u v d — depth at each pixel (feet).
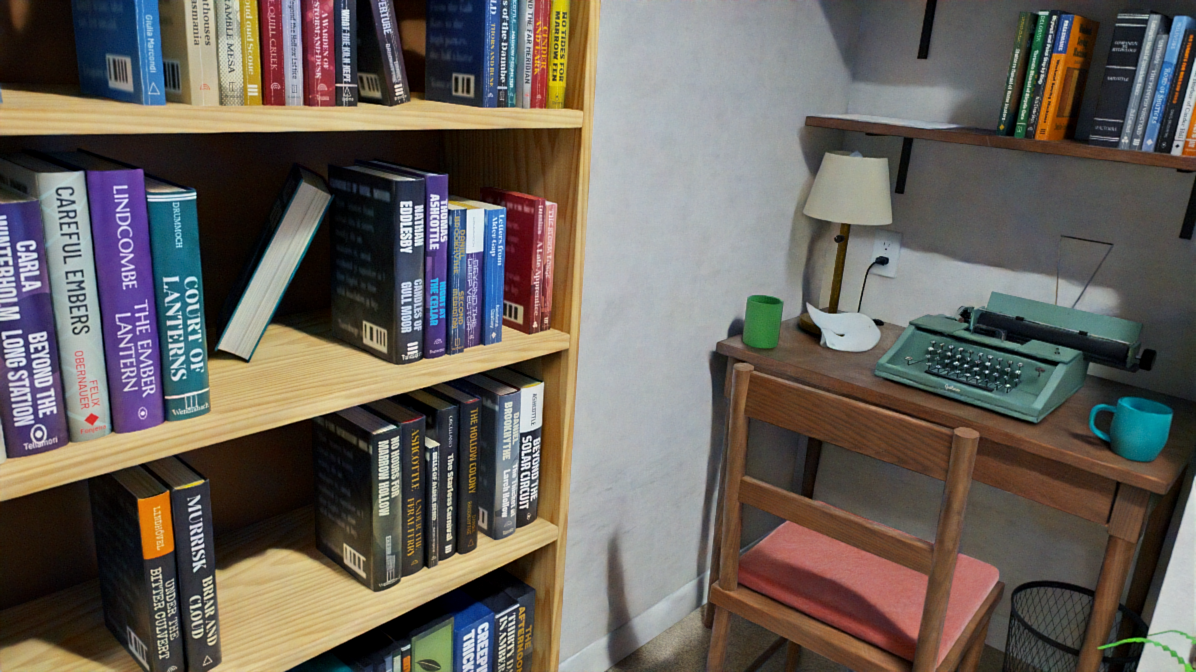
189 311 2.684
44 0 2.922
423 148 4.183
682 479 6.749
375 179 3.226
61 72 3.010
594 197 5.208
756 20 5.956
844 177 6.352
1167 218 5.843
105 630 3.237
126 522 2.879
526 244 3.735
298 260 3.228
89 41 2.620
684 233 5.963
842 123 6.362
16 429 2.427
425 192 3.254
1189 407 5.748
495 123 3.268
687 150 5.756
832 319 6.734
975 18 6.417
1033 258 6.447
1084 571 6.603
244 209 3.609
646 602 6.815
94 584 3.496
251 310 3.233
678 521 6.863
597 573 6.222
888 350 5.918
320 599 3.504
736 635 7.060
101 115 2.292
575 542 5.936
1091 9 5.919
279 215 3.235
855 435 4.306
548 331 3.898
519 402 3.884
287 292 3.848
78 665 3.052
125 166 2.571
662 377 6.203
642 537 6.538
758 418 4.630
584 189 3.712
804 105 6.685
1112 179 6.016
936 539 4.188
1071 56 5.533
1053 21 5.448
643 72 5.248
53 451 2.503
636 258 5.647
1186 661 4.705
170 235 2.586
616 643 6.569
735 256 6.506
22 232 2.314
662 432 6.380
